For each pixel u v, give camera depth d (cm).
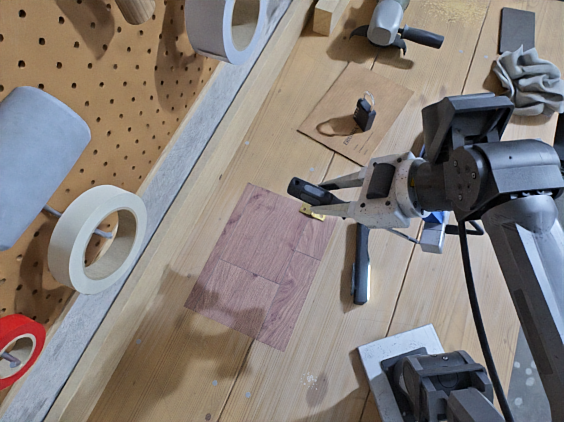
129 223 43.5
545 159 31.6
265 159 82.6
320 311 70.0
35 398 51.5
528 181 30.7
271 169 81.6
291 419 63.2
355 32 91.8
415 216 44.8
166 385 65.3
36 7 28.6
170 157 61.8
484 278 72.1
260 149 83.6
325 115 86.4
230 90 74.4
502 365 66.1
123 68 40.0
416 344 66.0
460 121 37.7
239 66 74.2
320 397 64.4
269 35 83.2
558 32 96.4
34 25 29.0
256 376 65.8
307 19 97.3
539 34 96.1
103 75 37.7
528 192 30.6
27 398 49.8
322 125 85.4
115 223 49.3
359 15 99.2
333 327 68.8
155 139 50.9
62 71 32.9
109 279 41.9
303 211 77.3
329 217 77.1
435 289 71.4
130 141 45.8
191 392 64.9
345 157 82.6
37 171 24.5
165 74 47.5
